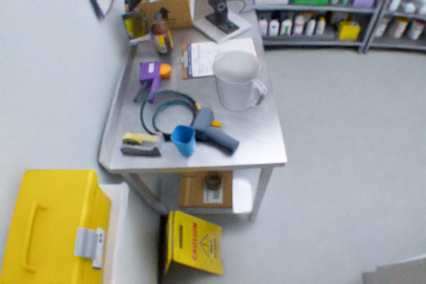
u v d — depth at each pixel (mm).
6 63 414
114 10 955
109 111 917
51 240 363
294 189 1647
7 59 416
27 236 331
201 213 1375
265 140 834
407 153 1698
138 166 817
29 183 421
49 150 557
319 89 2083
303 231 1495
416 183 1565
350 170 1678
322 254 1406
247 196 1407
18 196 408
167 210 1396
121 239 494
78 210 390
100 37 841
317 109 1974
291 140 1844
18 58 449
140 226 1164
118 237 481
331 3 1915
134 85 1012
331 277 1326
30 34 481
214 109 916
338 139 1817
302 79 2154
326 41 2209
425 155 1670
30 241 362
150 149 809
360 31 2287
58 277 330
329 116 1931
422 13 1833
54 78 583
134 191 1130
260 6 1917
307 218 1536
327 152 1769
